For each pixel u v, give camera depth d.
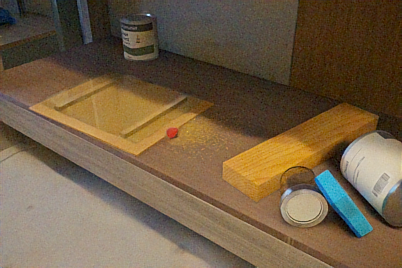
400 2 0.905
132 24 1.236
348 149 0.721
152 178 0.832
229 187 0.765
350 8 0.976
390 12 0.926
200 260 0.941
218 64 1.297
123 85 1.137
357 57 1.014
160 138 0.903
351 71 1.038
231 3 1.175
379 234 0.662
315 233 0.664
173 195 0.811
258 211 0.709
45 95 1.096
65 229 1.027
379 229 0.671
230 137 0.913
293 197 0.653
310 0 1.028
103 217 1.062
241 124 0.961
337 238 0.655
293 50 1.121
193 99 1.062
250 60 1.215
